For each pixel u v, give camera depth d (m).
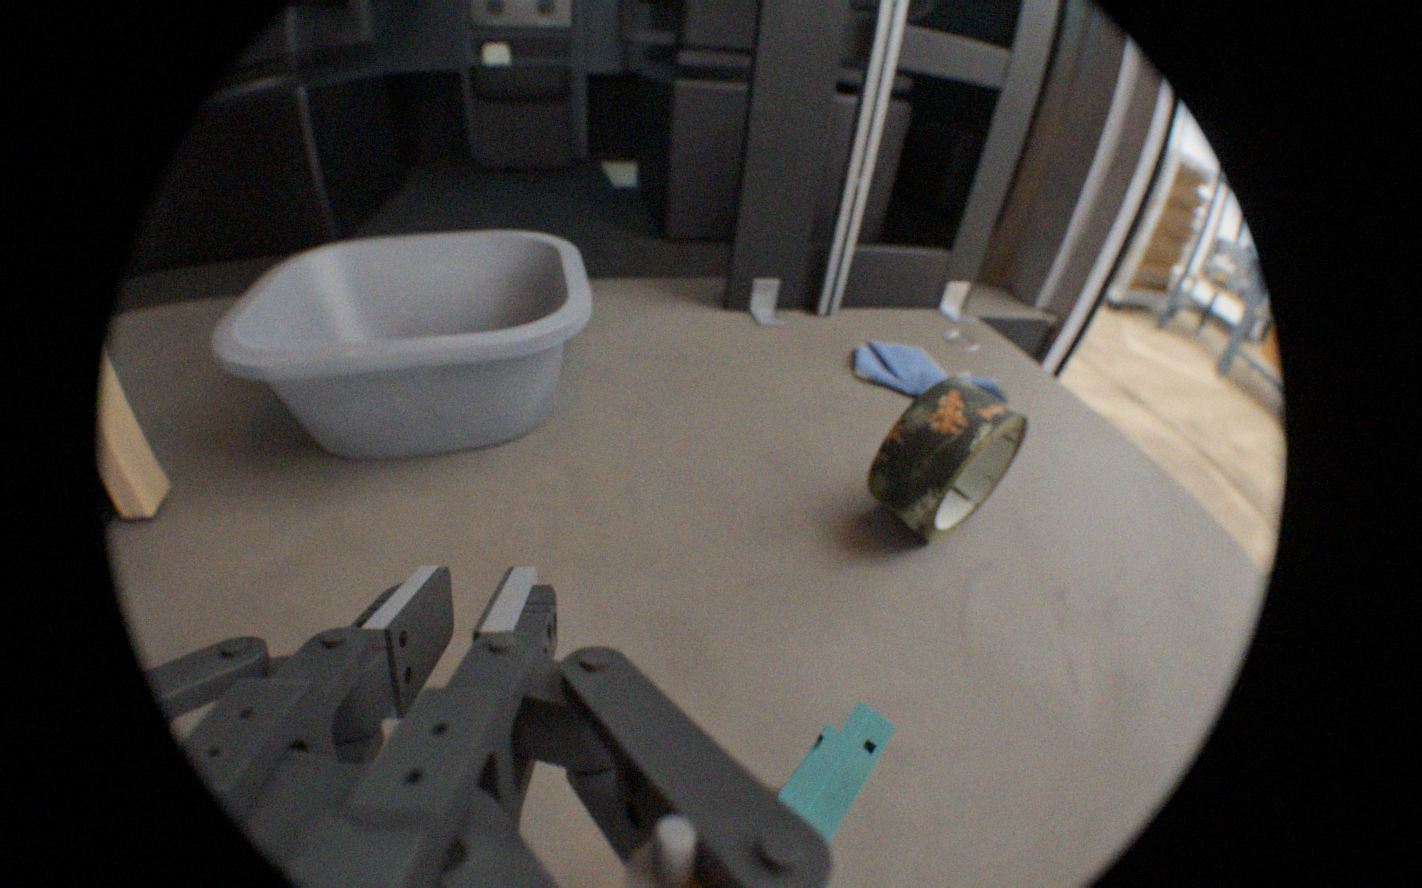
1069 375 2.017
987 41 0.890
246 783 0.053
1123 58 0.589
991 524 0.419
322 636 0.091
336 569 0.337
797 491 0.435
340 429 0.392
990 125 0.617
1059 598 0.361
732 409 0.525
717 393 0.546
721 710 0.287
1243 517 1.382
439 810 0.053
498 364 0.387
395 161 1.092
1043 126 0.811
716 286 0.783
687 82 0.774
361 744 0.091
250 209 0.739
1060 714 0.290
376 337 0.545
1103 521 0.430
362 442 0.407
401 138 1.318
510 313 0.577
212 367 0.522
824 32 0.522
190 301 0.655
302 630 0.298
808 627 0.333
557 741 0.090
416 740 0.063
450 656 0.298
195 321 0.607
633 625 0.325
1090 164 0.693
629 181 1.315
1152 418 1.809
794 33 0.518
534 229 0.949
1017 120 0.616
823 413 0.531
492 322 0.579
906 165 1.074
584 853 0.225
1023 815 0.244
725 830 0.058
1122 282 2.577
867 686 0.303
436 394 0.391
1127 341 2.391
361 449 0.413
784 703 0.292
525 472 0.429
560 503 0.404
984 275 0.987
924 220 1.149
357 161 0.882
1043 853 0.227
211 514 0.361
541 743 0.091
